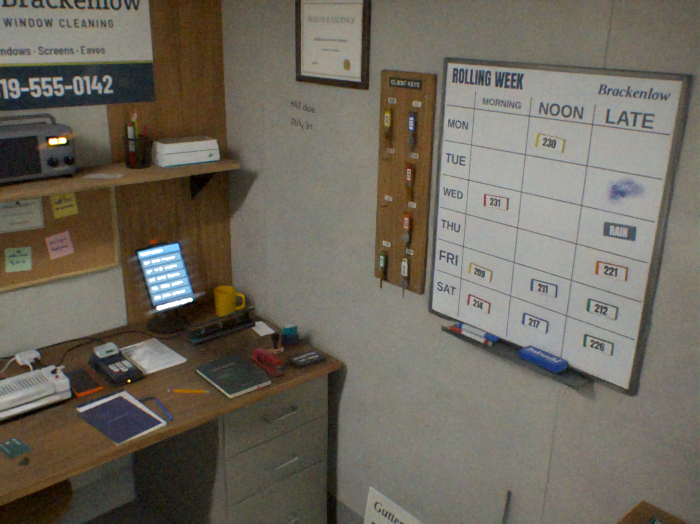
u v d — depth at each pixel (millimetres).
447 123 1748
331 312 2300
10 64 2004
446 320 1913
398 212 1938
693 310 1394
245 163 2495
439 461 2057
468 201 1751
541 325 1656
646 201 1406
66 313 2320
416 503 2179
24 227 2142
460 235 1794
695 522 1488
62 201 2199
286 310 2498
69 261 2267
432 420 2042
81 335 2377
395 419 2169
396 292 2041
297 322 2462
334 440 2445
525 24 1540
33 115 1980
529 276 1660
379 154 1946
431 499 2121
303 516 2383
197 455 2177
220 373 2116
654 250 1411
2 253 2119
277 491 2262
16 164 1943
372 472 2317
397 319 2063
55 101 2114
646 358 1493
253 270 2608
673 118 1332
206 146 2310
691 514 1491
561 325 1621
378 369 2179
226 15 2389
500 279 1727
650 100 1357
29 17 2005
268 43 2246
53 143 2002
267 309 2594
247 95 2396
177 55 2343
